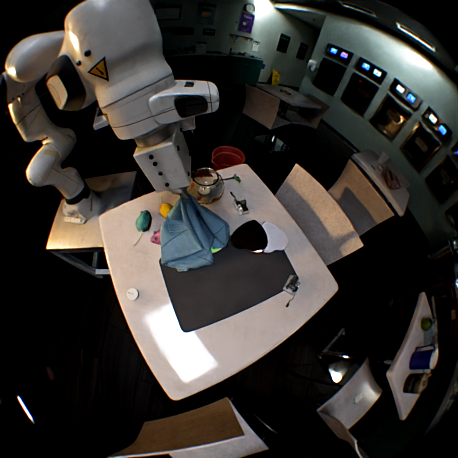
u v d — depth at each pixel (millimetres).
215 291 395
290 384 840
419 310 430
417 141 1487
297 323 383
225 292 397
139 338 313
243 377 854
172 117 140
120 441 371
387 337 1032
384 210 721
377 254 1504
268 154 1951
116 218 446
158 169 199
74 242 546
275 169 1825
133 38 60
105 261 1076
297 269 457
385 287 1312
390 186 819
